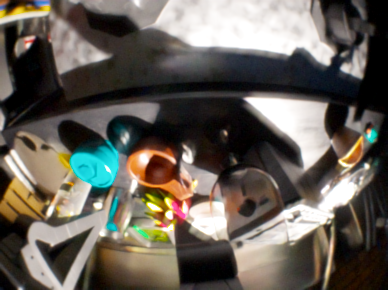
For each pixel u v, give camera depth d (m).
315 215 0.194
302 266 0.507
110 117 0.254
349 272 0.328
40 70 0.653
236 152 0.316
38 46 0.546
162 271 0.592
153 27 0.253
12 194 0.298
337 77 0.301
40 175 0.364
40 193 0.948
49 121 0.245
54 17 0.180
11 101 0.900
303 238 0.639
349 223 0.593
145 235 0.505
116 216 0.326
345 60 0.260
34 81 0.705
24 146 0.284
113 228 0.298
